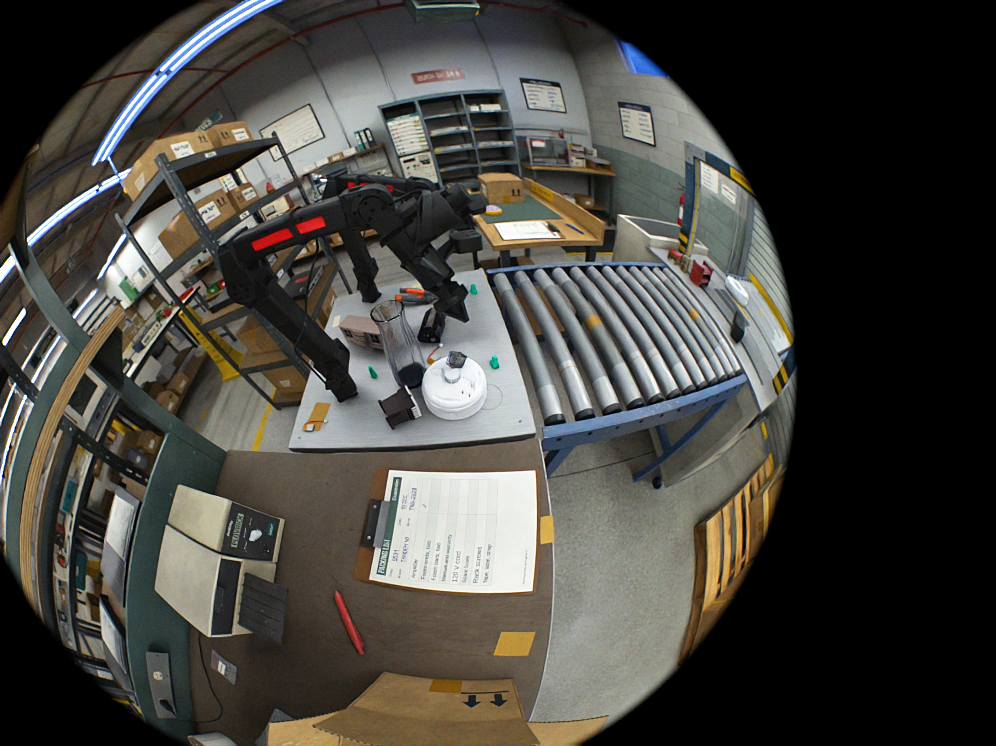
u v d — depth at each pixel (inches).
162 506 16.36
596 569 26.44
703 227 24.67
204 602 9.52
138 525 13.17
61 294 109.51
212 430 83.31
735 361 8.38
